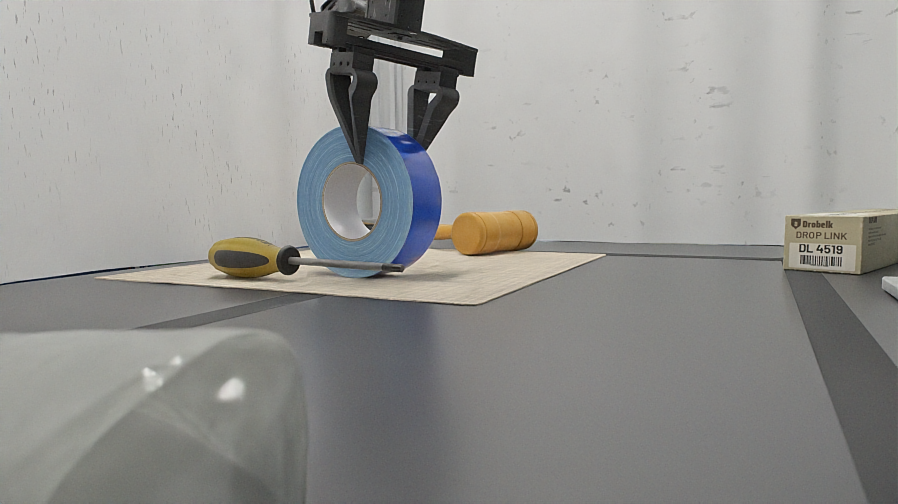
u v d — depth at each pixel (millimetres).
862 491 155
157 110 704
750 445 185
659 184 951
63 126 621
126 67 673
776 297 446
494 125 1040
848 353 288
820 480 161
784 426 199
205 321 380
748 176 902
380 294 471
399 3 523
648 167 950
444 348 308
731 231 913
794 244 599
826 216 578
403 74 1110
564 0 990
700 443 187
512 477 166
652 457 177
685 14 918
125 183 681
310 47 952
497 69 1031
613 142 965
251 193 858
